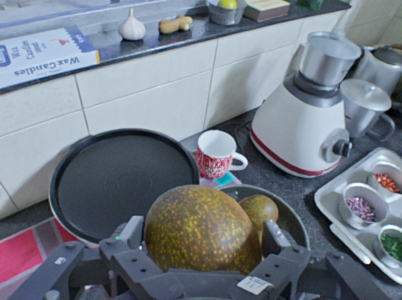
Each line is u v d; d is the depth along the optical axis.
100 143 0.538
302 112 0.597
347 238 0.554
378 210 0.602
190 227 0.161
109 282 0.135
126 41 0.494
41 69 0.389
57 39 0.435
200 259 0.155
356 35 0.981
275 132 0.651
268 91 0.853
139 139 0.556
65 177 0.476
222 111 0.769
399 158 0.738
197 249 0.156
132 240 0.152
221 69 0.650
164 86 0.575
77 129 0.513
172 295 0.088
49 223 0.542
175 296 0.087
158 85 0.565
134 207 0.452
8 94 0.395
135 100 0.552
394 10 1.050
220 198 0.181
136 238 0.162
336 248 0.560
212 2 0.602
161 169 0.512
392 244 0.552
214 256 0.154
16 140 0.450
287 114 0.620
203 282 0.109
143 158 0.527
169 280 0.096
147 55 0.486
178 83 0.594
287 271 0.108
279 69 0.808
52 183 0.447
